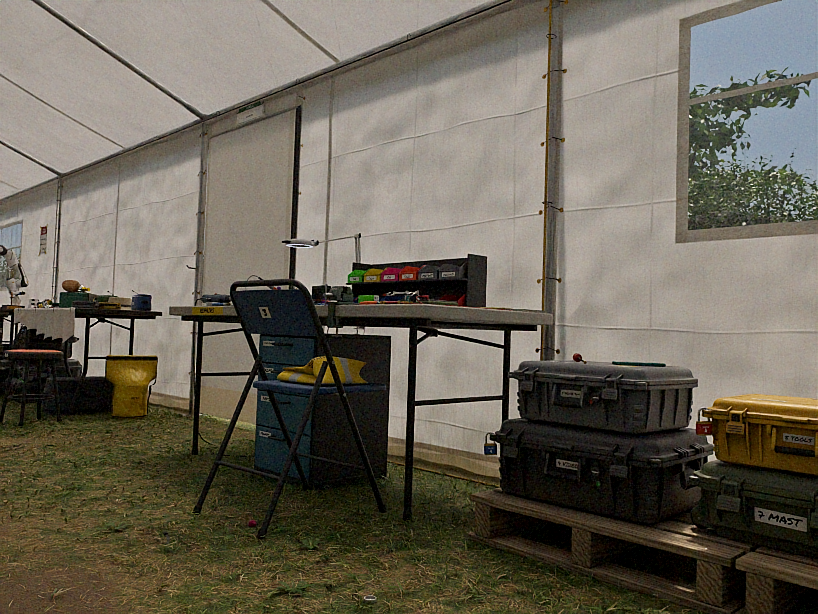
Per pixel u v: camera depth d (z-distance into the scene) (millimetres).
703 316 2398
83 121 5817
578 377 2017
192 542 2055
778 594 1568
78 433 3914
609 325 2652
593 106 2753
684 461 1938
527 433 2121
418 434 3341
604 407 1951
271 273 4317
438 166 3335
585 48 2791
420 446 3325
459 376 3173
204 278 4919
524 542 2093
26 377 4188
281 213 4273
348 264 3783
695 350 2412
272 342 3003
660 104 2547
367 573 1841
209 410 4771
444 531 2257
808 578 1496
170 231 5347
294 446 2206
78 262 6712
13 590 1645
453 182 3260
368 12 3518
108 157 6294
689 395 2082
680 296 2461
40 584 1688
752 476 1710
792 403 1687
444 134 3324
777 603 1563
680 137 2488
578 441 1998
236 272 4615
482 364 3081
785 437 1668
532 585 1752
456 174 3247
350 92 3854
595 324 2694
